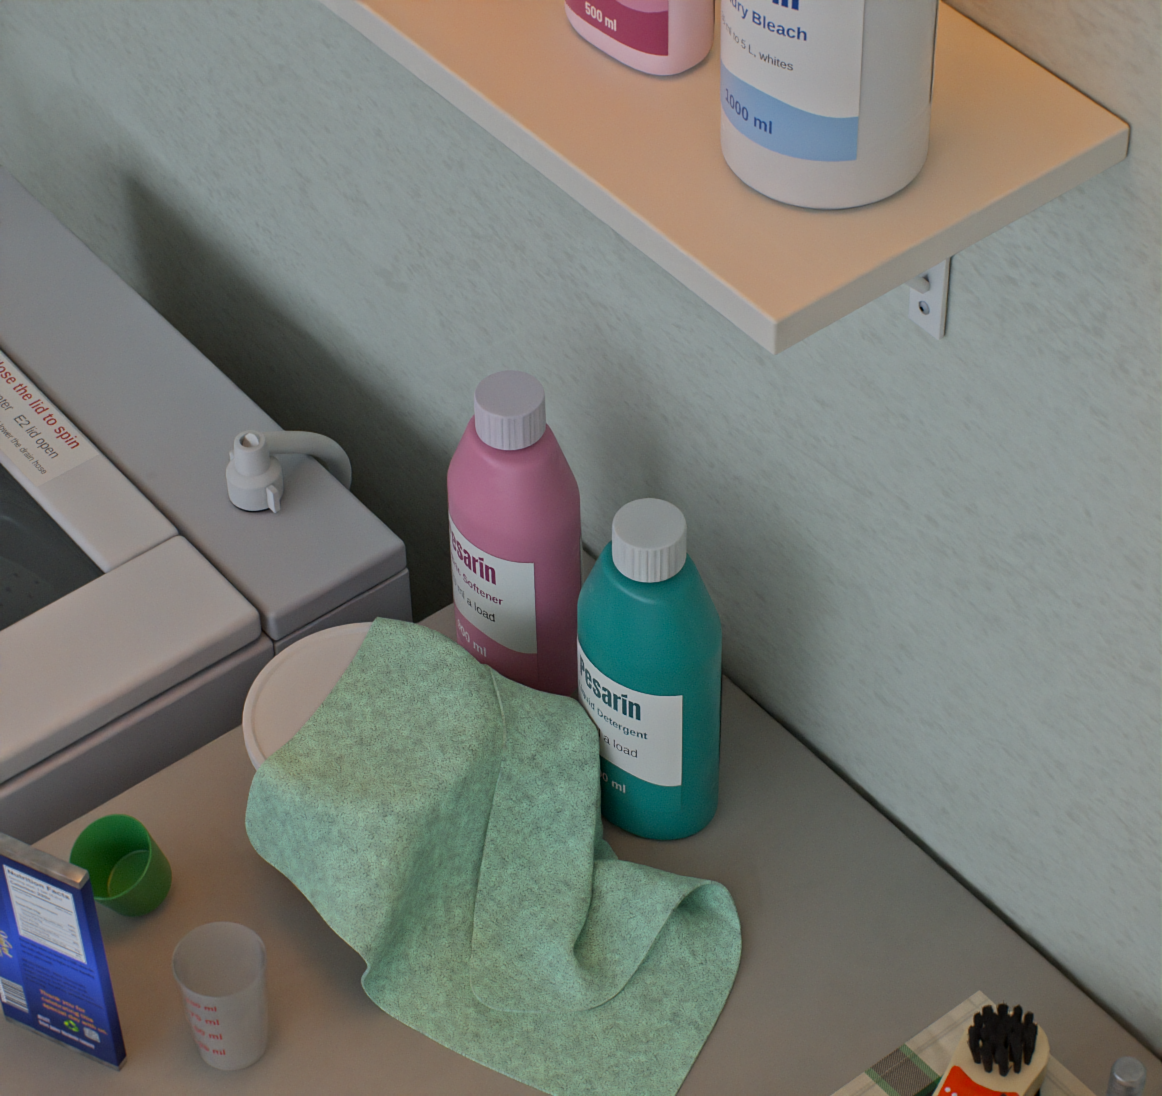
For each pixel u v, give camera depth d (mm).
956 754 1796
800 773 1908
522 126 1415
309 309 2246
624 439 1949
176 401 2137
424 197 2019
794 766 1912
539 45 1459
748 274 1338
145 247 2447
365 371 2216
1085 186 1462
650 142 1405
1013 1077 1697
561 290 1927
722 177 1386
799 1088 1742
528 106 1425
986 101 1424
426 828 1760
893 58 1315
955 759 1799
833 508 1783
